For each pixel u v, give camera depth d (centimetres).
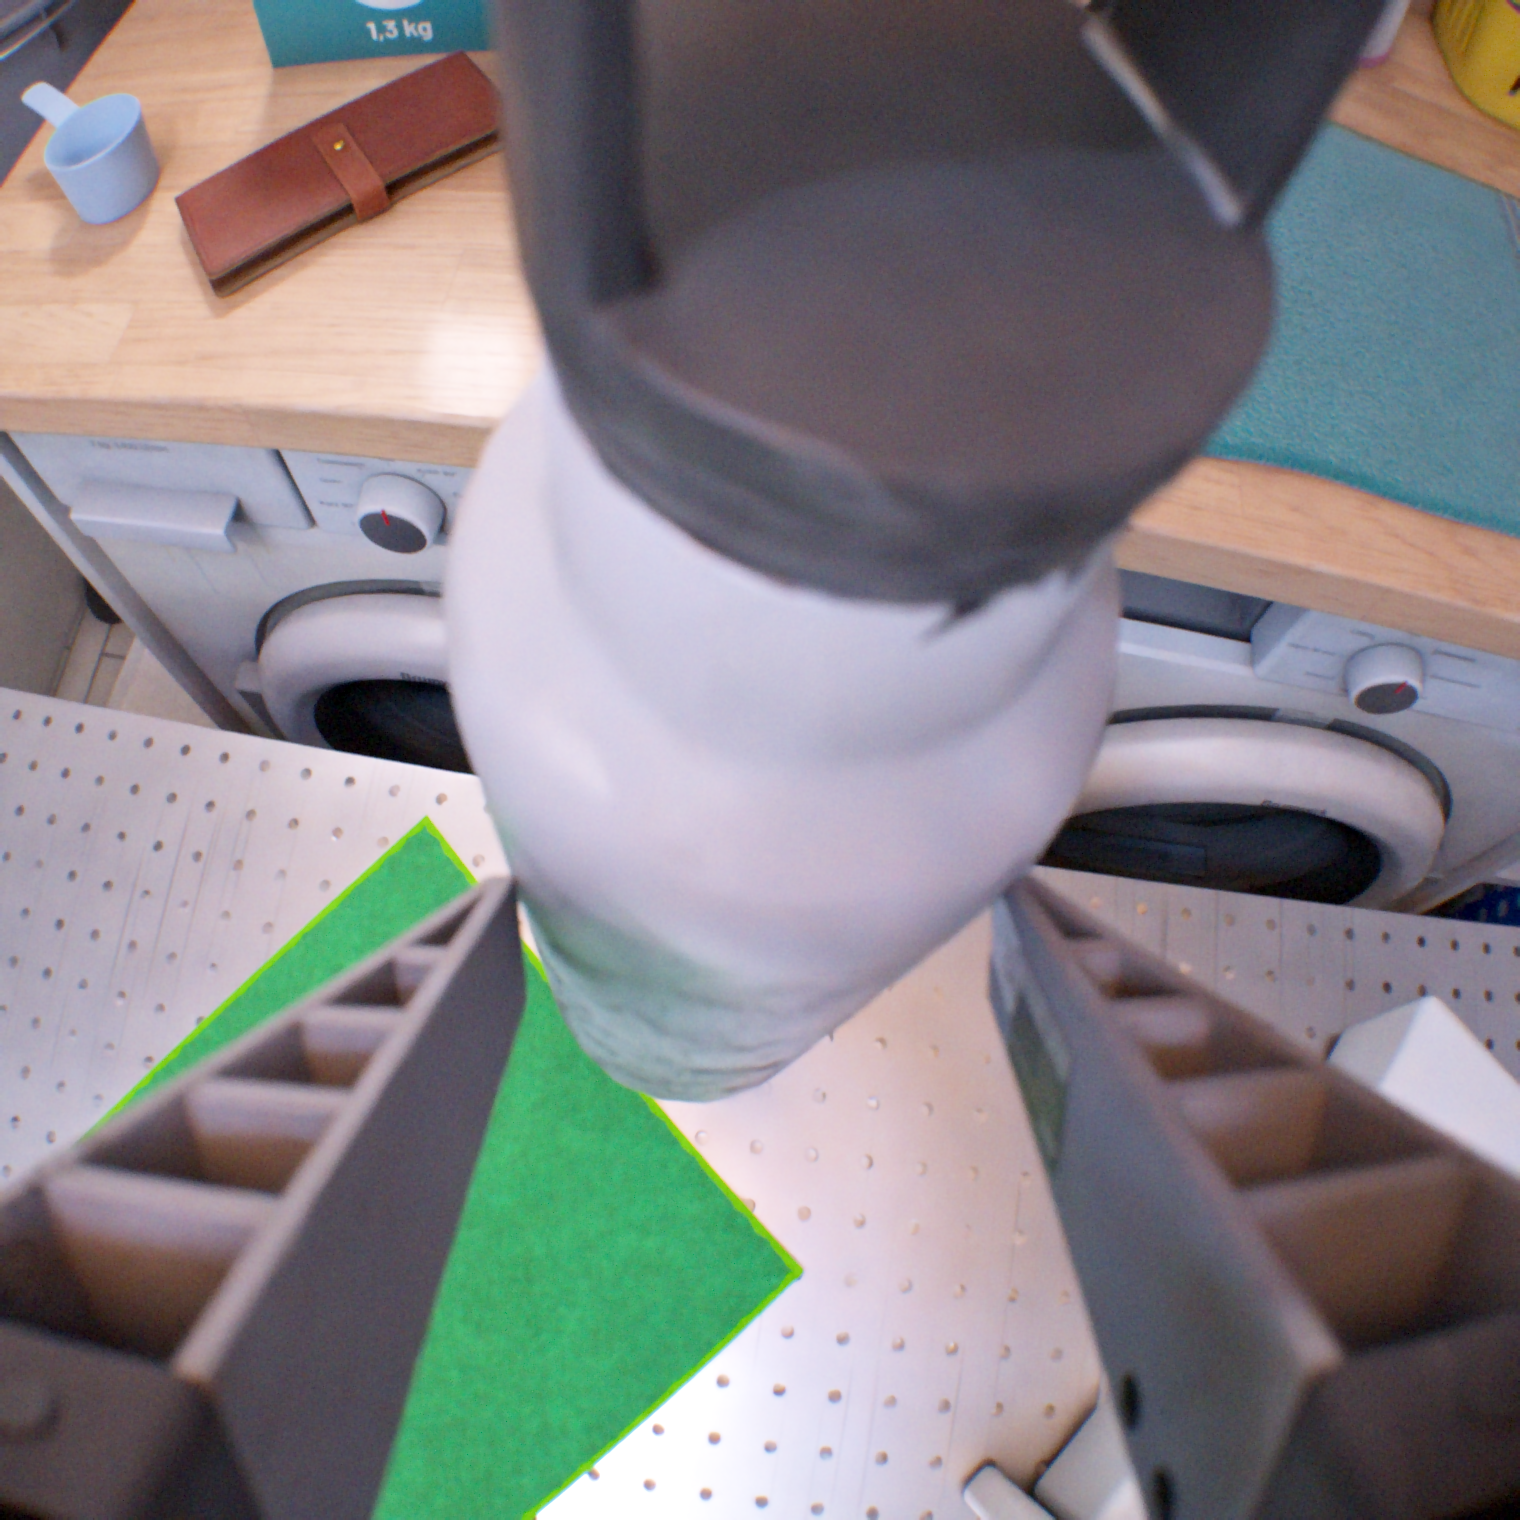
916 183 6.0
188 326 50.4
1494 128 61.4
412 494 58.9
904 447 5.2
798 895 9.2
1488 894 124.8
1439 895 89.5
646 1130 47.0
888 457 5.2
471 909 13.0
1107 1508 33.6
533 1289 44.2
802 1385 43.0
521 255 5.8
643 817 9.1
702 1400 42.7
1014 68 6.6
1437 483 47.3
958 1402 42.6
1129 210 6.1
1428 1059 39.5
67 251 53.2
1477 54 58.9
